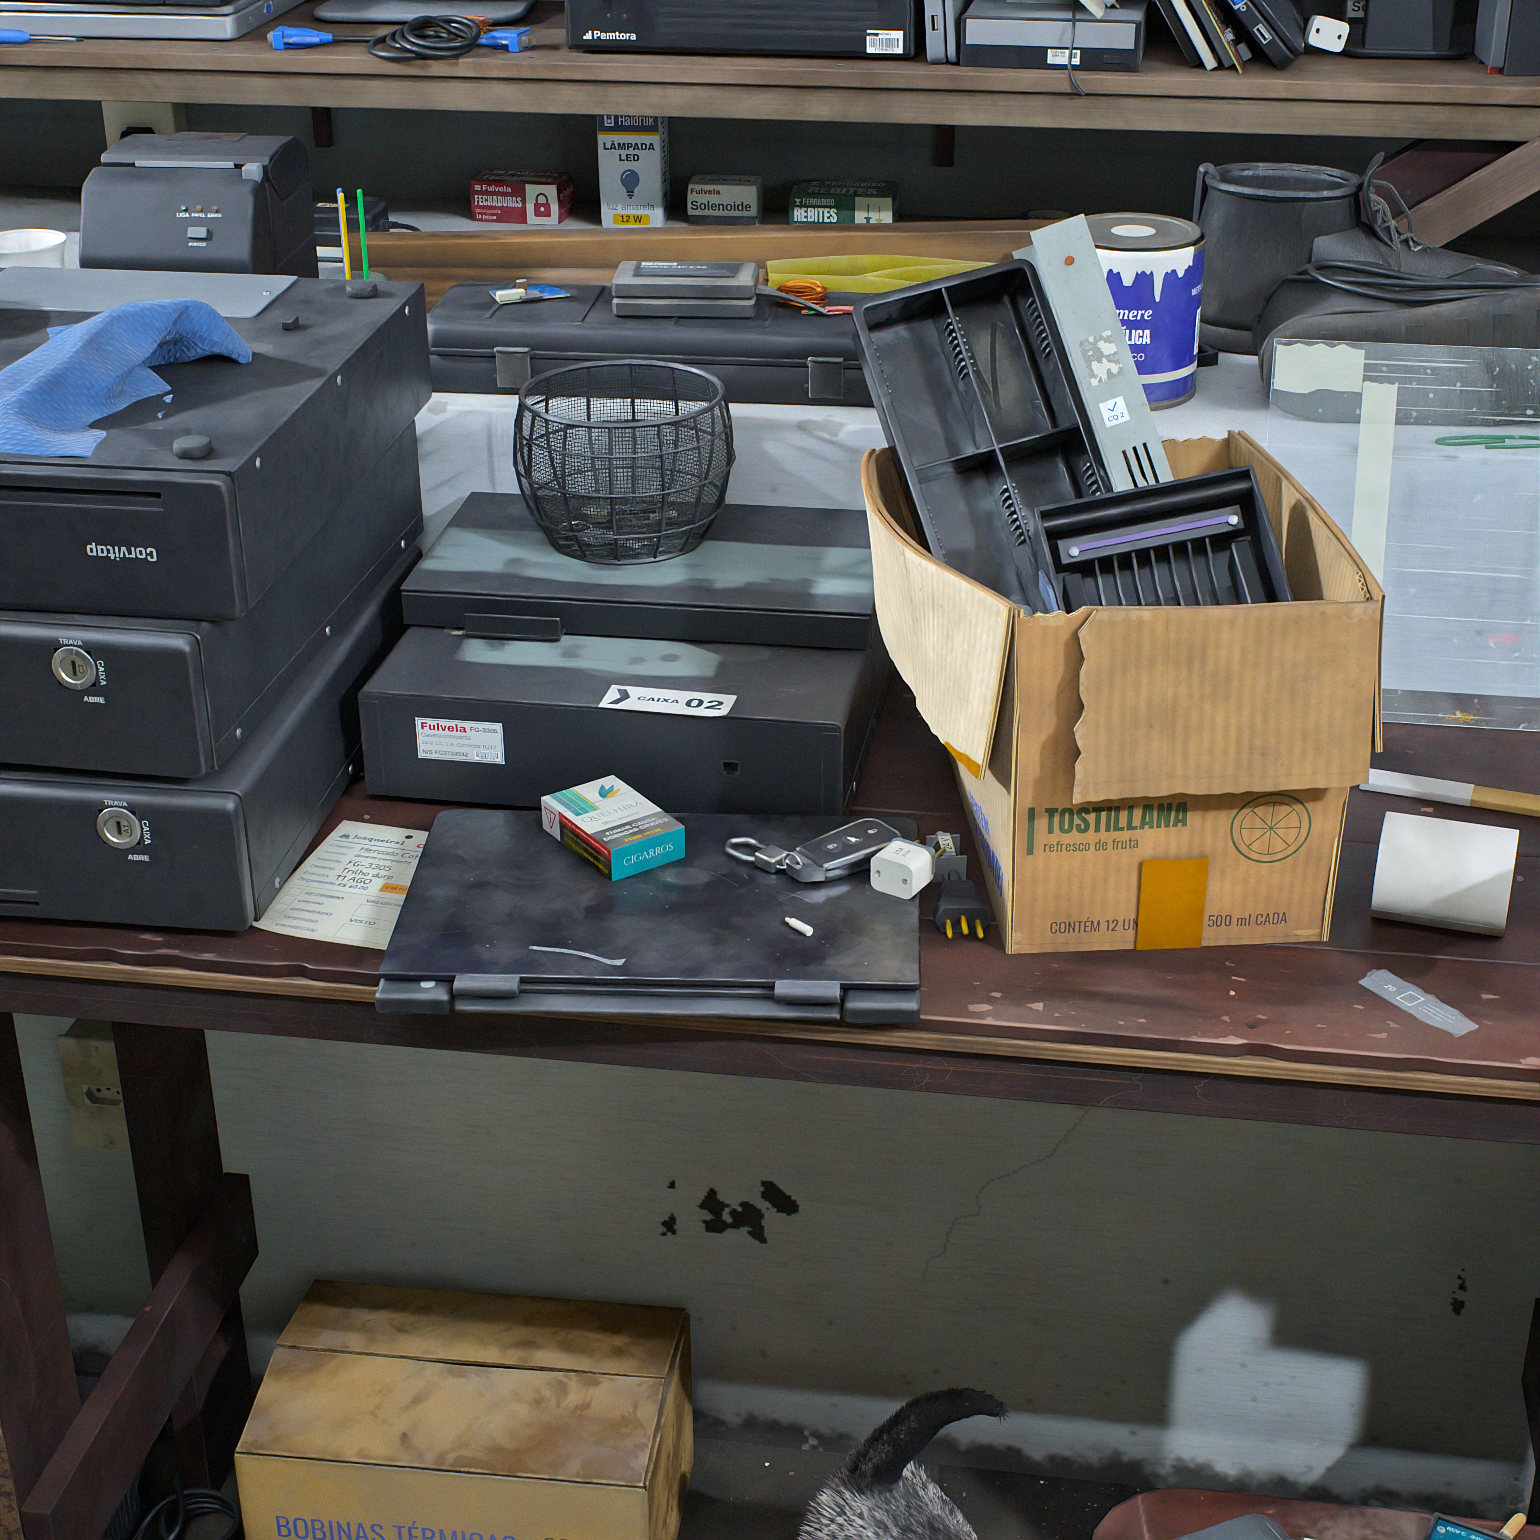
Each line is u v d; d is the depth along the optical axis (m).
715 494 1.741
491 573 1.730
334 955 1.495
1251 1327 2.128
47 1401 1.847
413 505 1.807
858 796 1.678
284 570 1.564
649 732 1.608
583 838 1.543
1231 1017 1.426
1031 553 1.585
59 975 1.513
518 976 1.430
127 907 1.505
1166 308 1.802
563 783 1.637
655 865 1.542
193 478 1.410
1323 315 1.783
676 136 2.369
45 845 1.493
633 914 1.491
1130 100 1.999
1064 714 1.417
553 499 1.715
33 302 1.727
